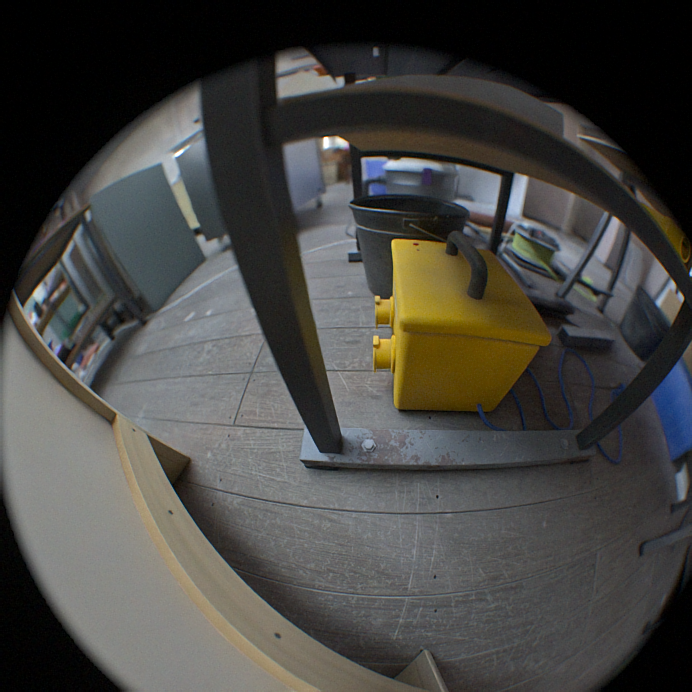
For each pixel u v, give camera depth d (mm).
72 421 110
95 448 137
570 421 380
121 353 687
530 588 237
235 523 338
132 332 768
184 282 925
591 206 1112
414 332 252
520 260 776
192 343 599
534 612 208
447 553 298
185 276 934
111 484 133
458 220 352
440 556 297
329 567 301
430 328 235
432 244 337
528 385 434
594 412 381
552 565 248
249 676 68
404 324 235
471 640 209
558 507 300
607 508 266
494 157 157
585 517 274
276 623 145
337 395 452
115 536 91
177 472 379
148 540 130
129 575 74
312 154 899
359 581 288
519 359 261
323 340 532
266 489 368
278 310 137
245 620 122
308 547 318
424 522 327
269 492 366
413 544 311
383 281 531
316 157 966
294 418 434
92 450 129
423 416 417
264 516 345
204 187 617
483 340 246
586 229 1530
